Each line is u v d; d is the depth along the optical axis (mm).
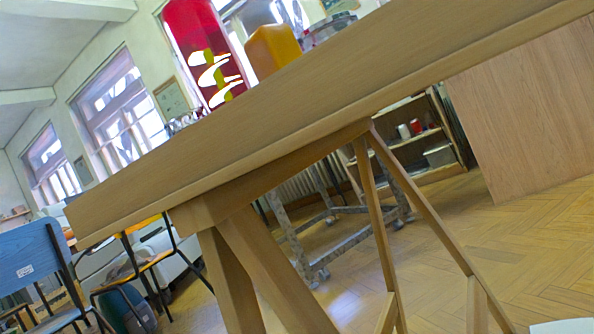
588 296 823
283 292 335
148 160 327
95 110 5158
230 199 347
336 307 1423
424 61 206
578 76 1380
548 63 1420
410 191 836
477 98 1587
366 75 222
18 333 4453
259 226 361
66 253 1240
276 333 1440
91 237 393
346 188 3788
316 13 3329
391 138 3069
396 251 1687
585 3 160
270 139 265
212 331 1759
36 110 5795
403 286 1344
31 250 1131
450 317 1036
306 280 1697
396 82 210
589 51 1343
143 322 1581
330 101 236
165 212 1842
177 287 3052
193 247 3122
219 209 330
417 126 2538
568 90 1411
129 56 4594
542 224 1278
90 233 401
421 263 1457
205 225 324
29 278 1109
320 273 1724
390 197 2717
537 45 1422
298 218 3555
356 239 1803
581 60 1361
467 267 824
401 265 1522
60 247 1224
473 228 1547
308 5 3342
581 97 1394
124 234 1607
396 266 1534
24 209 6486
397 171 837
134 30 4355
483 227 1510
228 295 363
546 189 1549
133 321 2036
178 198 315
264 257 342
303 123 249
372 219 897
